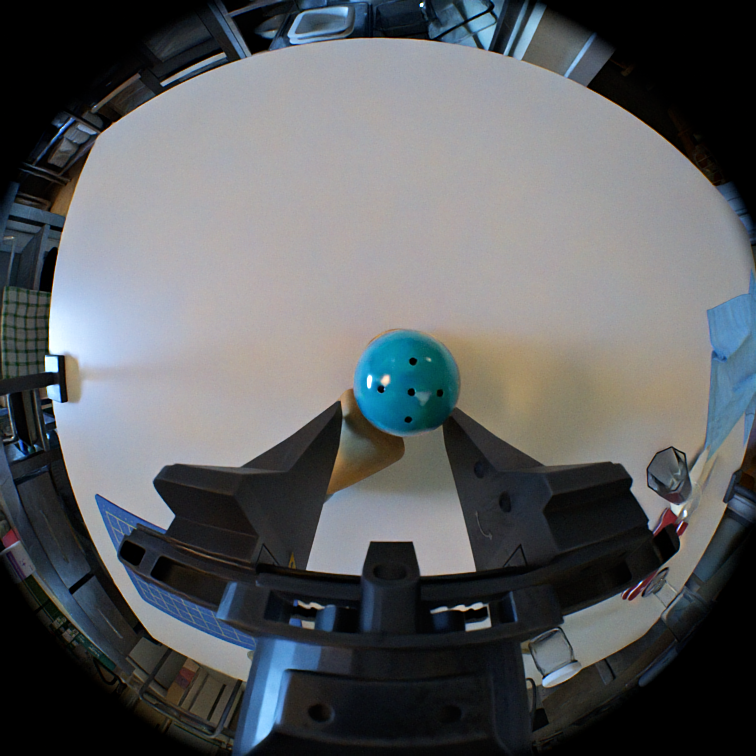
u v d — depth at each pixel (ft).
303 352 0.559
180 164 0.509
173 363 0.583
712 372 0.470
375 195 0.506
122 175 0.515
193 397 0.591
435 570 0.616
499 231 0.500
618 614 0.643
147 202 0.528
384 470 0.583
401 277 0.528
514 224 0.494
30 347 1.025
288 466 0.247
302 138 0.490
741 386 0.414
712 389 0.477
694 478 0.483
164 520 0.661
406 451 0.574
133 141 0.493
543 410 0.544
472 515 0.279
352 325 0.546
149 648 1.890
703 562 1.066
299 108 0.475
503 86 0.422
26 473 0.942
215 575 0.167
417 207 0.505
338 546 0.620
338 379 0.562
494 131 0.457
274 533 0.210
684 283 0.455
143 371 0.593
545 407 0.543
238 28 1.337
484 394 0.548
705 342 0.468
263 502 0.197
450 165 0.484
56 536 1.073
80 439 0.660
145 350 0.585
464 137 0.468
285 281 0.542
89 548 2.416
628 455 0.543
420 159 0.486
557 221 0.483
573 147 0.438
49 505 1.110
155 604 0.763
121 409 0.617
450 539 0.599
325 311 0.546
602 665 1.024
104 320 0.584
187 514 0.183
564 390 0.535
